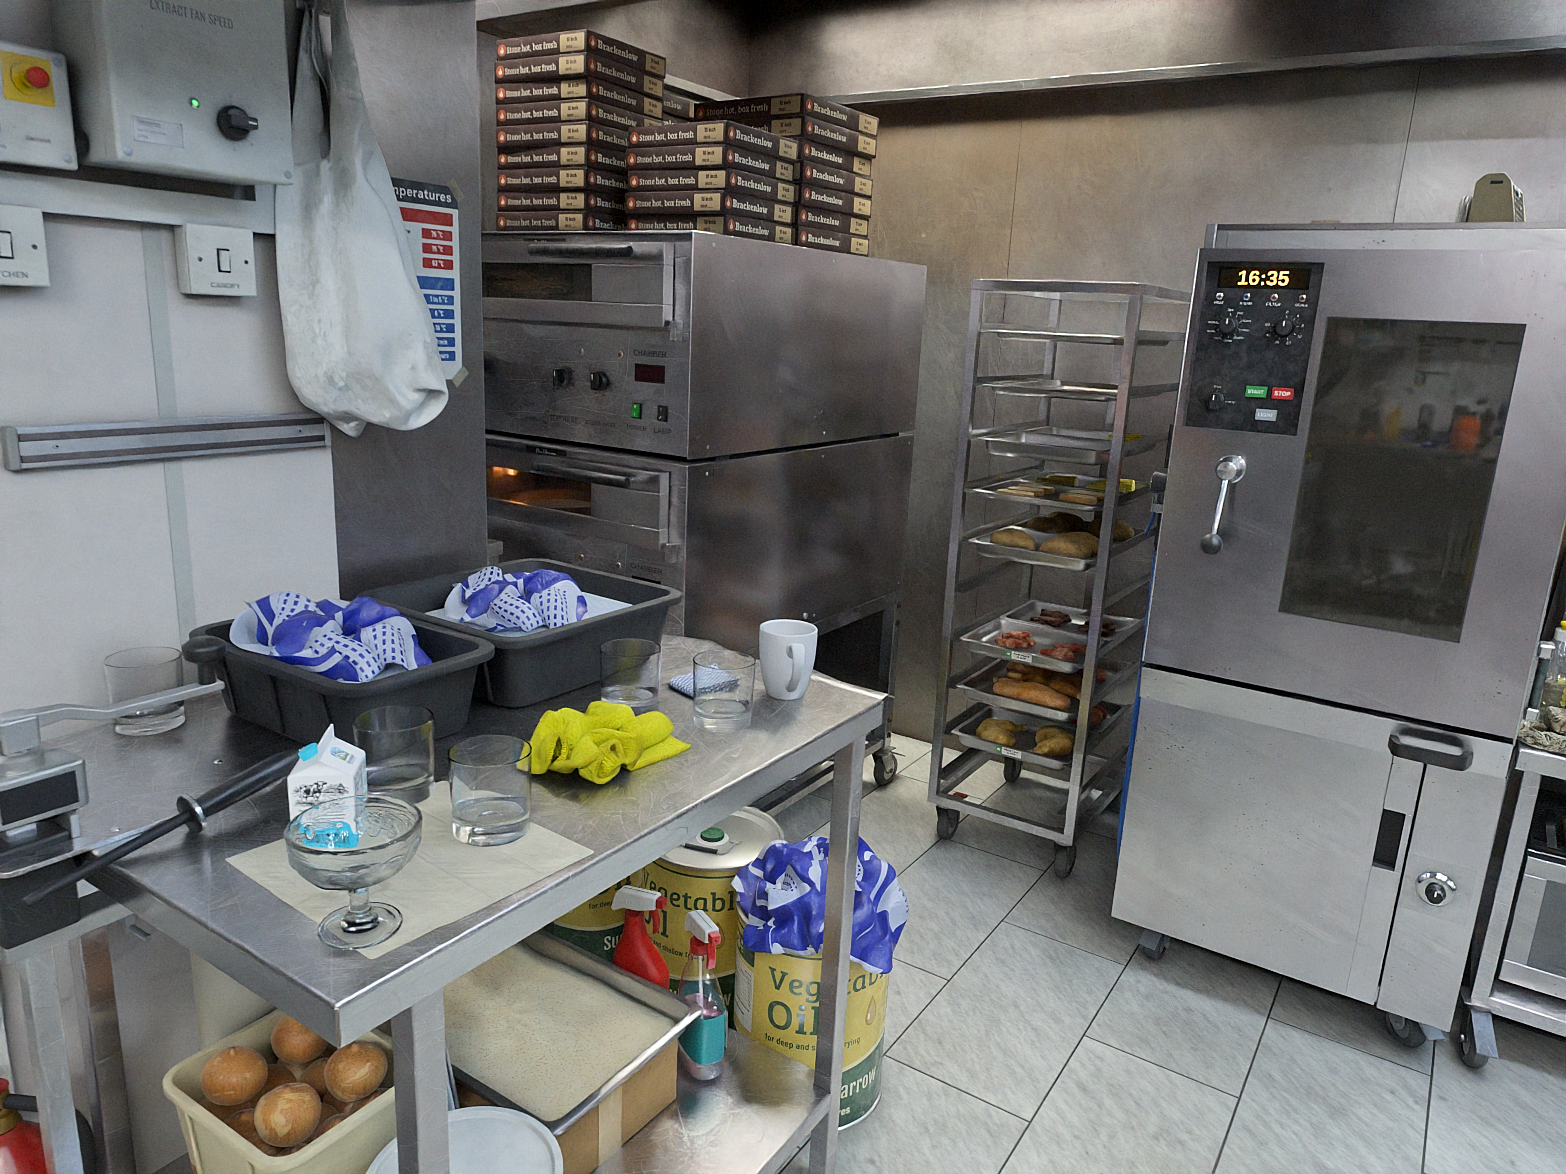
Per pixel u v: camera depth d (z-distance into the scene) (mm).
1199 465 2041
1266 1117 1951
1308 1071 2080
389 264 1448
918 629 3570
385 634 1317
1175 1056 2104
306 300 1429
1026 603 3143
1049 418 3093
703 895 2019
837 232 2523
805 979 1780
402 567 1711
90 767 1214
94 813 1096
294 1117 1256
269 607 1379
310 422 1512
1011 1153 1839
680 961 2063
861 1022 1831
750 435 2338
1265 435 1967
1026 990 2292
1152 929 2301
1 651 1255
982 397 3298
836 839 1594
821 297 2481
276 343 1471
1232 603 2053
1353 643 1947
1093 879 2771
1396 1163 1856
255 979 893
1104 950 2455
